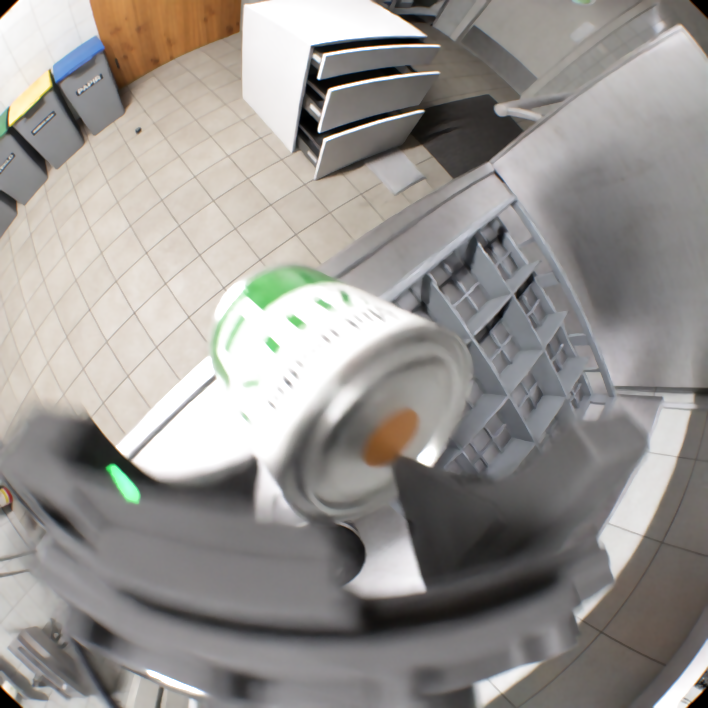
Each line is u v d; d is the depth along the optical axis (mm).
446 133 1563
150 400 1127
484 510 62
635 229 356
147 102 1096
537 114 372
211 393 408
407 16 1638
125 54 762
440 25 1648
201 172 1206
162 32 798
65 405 992
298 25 629
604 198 378
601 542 380
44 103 451
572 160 381
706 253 226
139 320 1127
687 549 183
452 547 76
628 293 454
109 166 1059
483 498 65
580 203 434
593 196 397
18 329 897
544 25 975
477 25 1428
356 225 1386
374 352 100
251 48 830
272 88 996
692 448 319
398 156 1462
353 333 109
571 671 175
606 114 250
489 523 59
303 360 108
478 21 1375
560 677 178
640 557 272
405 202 1458
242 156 1258
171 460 386
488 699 221
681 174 195
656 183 255
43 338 960
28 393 912
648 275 383
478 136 1632
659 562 223
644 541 291
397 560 466
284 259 1299
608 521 392
